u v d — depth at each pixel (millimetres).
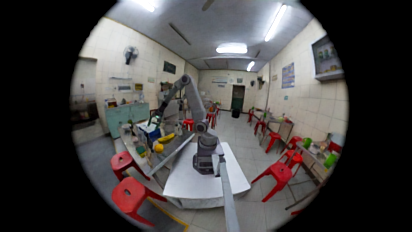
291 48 982
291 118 1276
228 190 120
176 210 291
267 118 1518
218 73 5233
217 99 5612
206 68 5250
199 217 257
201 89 5879
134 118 1445
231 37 1719
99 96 642
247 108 5008
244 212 273
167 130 706
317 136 442
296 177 419
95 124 853
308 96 754
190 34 1691
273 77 2310
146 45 1490
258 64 3171
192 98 392
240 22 1047
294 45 832
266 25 857
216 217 261
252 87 4642
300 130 900
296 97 1137
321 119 420
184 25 1273
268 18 643
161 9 605
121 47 810
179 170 389
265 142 1618
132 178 271
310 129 636
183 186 279
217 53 2924
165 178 652
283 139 1424
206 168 390
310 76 638
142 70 1711
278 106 1974
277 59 1830
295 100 1174
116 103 1038
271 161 951
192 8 748
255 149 1390
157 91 2529
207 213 305
